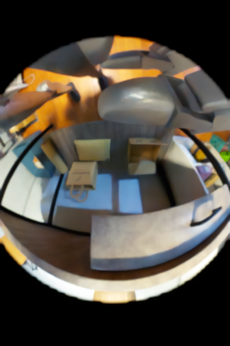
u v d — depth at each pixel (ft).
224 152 1.449
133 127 1.760
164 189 2.459
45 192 2.587
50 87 0.552
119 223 0.401
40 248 0.262
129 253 0.283
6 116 0.167
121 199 2.396
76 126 1.682
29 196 2.416
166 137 1.905
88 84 1.303
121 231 0.371
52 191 2.623
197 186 1.214
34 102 0.422
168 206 2.078
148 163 2.301
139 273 0.172
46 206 2.222
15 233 0.211
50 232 0.946
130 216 0.422
